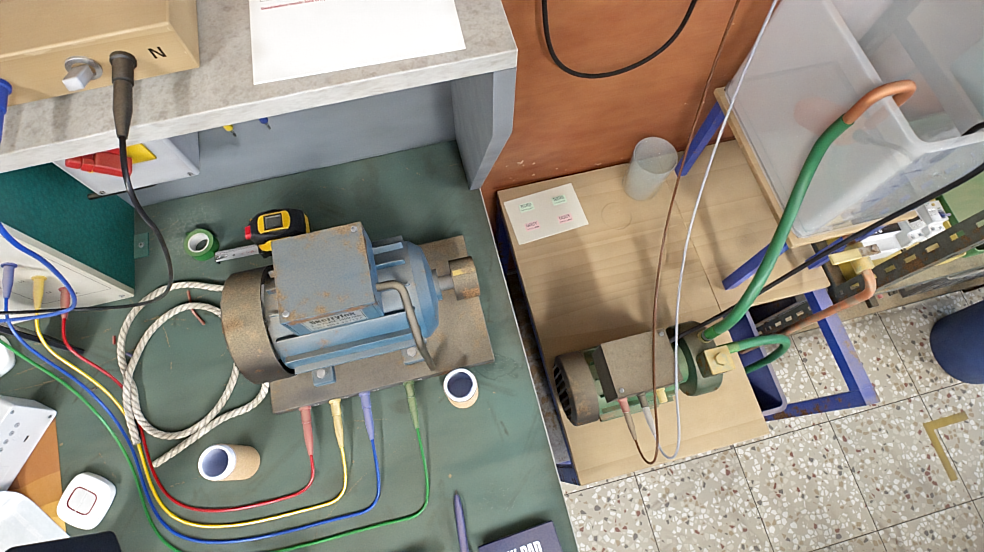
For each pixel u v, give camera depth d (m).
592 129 0.977
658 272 0.775
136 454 0.688
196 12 0.369
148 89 0.356
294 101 0.361
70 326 0.749
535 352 1.520
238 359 0.579
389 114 0.765
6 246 0.575
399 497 0.670
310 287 0.531
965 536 1.402
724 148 1.134
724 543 1.399
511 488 0.674
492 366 0.729
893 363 1.569
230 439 0.695
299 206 0.816
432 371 0.701
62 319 0.679
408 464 0.684
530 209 1.079
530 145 0.976
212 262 0.783
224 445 0.624
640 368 0.759
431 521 0.660
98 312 0.756
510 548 0.635
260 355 0.582
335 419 0.684
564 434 0.951
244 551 0.648
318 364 0.623
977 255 1.122
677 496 1.441
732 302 1.012
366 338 0.607
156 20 0.318
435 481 0.677
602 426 0.931
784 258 1.044
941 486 1.447
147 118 0.348
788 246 0.792
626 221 1.072
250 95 0.354
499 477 0.678
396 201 0.819
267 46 0.368
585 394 0.822
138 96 0.354
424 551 0.648
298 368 0.622
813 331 1.604
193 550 0.648
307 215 0.811
